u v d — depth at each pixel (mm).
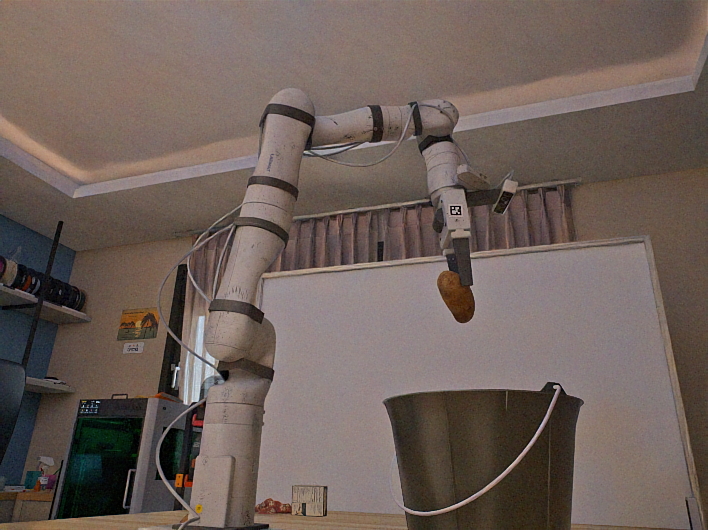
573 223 2787
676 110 2272
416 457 784
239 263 881
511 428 734
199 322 3248
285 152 941
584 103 2292
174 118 2746
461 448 740
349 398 2073
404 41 2217
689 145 2502
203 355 3123
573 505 1705
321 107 2630
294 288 2333
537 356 1903
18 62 2398
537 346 1916
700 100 2209
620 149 2548
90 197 3151
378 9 2070
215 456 785
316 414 2093
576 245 1981
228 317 847
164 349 3355
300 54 2303
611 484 1692
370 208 3131
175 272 3552
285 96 965
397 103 2586
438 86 2465
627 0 1999
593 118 2337
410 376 2026
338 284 2270
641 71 2339
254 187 924
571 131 2428
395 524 1452
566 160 2647
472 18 2097
